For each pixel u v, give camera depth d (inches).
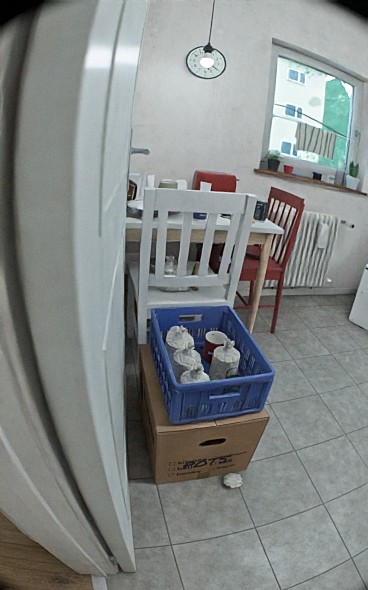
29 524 14.60
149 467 42.73
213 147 71.39
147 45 53.16
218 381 32.50
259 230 54.88
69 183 6.48
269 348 72.92
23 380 9.03
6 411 9.23
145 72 57.38
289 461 45.03
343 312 93.00
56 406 9.87
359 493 37.93
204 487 40.39
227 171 75.45
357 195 86.75
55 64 4.83
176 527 33.99
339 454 45.81
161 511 36.11
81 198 7.55
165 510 36.33
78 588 22.83
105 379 15.59
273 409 55.68
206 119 67.12
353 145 81.18
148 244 43.53
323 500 37.71
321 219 82.56
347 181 84.85
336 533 31.88
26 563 23.88
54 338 8.49
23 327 9.28
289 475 42.51
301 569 27.22
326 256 89.59
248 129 70.38
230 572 27.76
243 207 43.56
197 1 47.00
